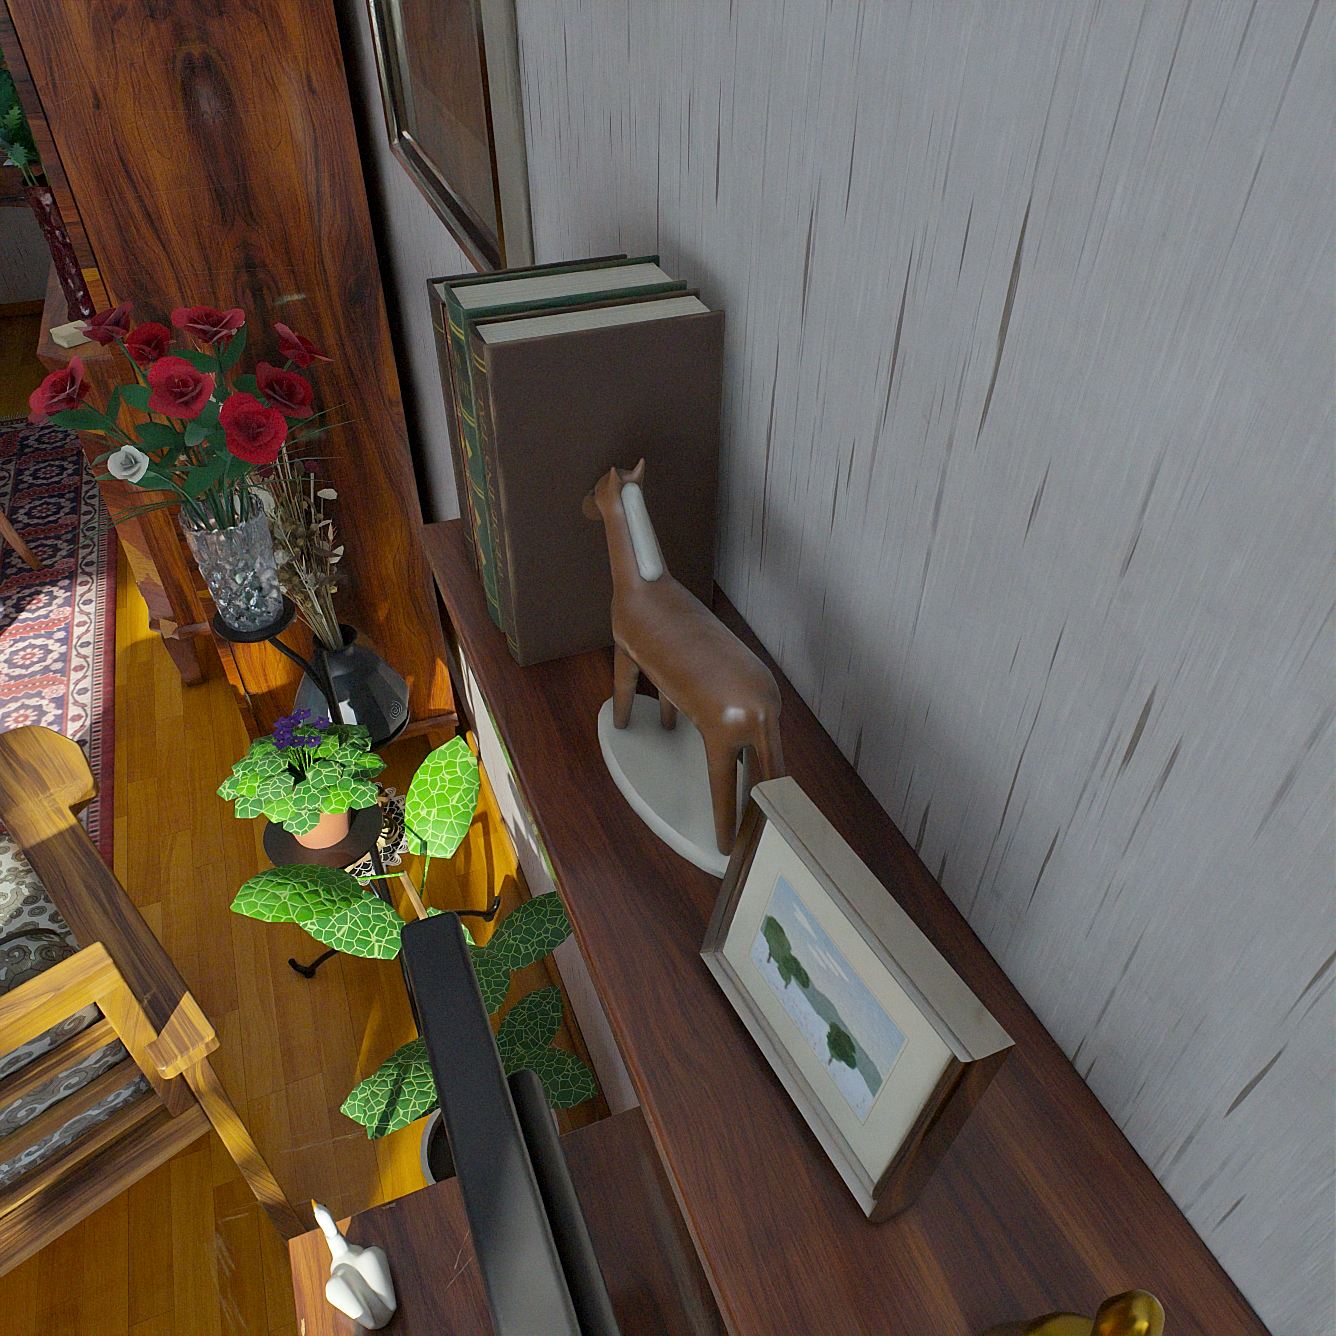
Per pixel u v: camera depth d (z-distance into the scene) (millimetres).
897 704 490
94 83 1403
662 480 564
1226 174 263
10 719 2585
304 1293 1084
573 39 688
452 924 817
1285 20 239
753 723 435
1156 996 364
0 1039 1052
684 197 580
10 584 3018
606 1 619
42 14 1340
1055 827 396
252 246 1598
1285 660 281
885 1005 354
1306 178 244
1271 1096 324
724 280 557
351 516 1941
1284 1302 341
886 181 399
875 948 346
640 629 474
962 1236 371
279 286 1648
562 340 493
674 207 597
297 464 1562
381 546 2004
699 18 512
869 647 502
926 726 469
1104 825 369
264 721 2153
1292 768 287
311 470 1602
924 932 470
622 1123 1226
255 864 2254
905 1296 356
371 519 1960
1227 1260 362
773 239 495
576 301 521
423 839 1244
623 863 498
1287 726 285
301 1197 1725
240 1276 1632
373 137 1668
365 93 1635
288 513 1607
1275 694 287
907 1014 344
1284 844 296
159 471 1207
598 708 582
